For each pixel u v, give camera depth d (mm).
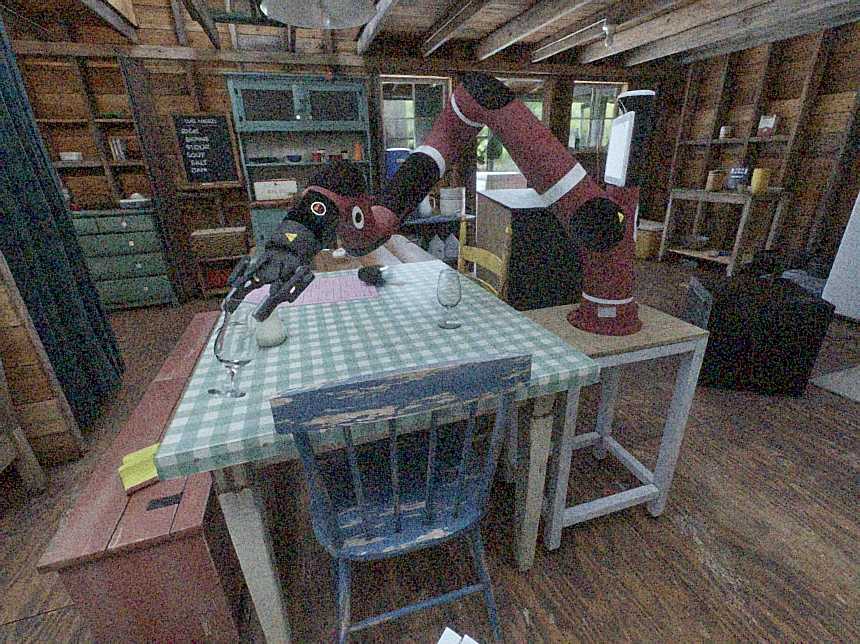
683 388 1170
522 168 888
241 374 872
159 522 874
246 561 860
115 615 884
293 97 3420
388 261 1817
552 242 1918
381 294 1366
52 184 1829
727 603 1107
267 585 904
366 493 941
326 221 635
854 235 2725
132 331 3072
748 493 1459
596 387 2151
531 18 3109
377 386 607
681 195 4209
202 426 702
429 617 1095
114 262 3306
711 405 1970
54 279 1735
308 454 651
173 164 3695
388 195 864
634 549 1265
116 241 3260
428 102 4845
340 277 1571
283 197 3683
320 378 846
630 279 1088
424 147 940
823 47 3389
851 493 1446
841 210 3507
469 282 1469
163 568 881
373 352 954
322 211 630
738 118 4196
